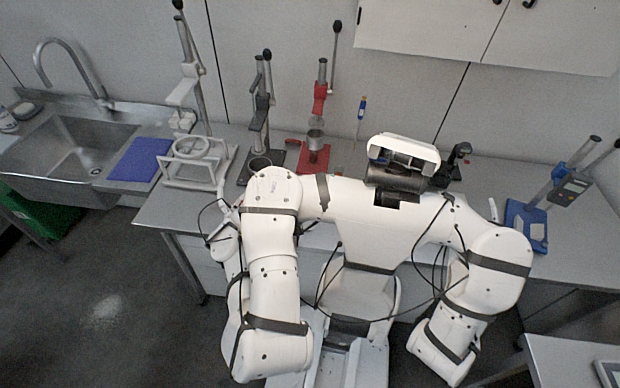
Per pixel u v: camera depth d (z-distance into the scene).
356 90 1.350
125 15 1.215
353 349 1.211
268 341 0.479
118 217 2.178
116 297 1.806
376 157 0.528
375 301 0.773
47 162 1.493
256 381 1.577
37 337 1.636
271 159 1.371
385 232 0.598
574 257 1.168
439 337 0.636
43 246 1.767
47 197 1.356
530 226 1.223
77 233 2.069
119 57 1.355
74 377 1.530
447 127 1.442
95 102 1.476
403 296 1.493
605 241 1.232
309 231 1.157
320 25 1.164
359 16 0.871
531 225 1.224
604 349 0.947
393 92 1.338
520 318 1.905
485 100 1.319
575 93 1.253
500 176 1.446
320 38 1.200
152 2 1.168
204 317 1.768
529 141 1.450
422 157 0.497
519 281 0.551
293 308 0.511
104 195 1.325
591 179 0.971
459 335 0.605
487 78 1.246
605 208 1.356
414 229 0.581
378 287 0.729
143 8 1.188
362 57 1.238
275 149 1.418
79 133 1.576
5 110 1.348
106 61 1.377
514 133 1.426
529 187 1.410
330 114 1.459
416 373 1.657
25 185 1.294
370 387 1.268
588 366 0.910
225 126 1.543
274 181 0.567
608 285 1.098
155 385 1.533
